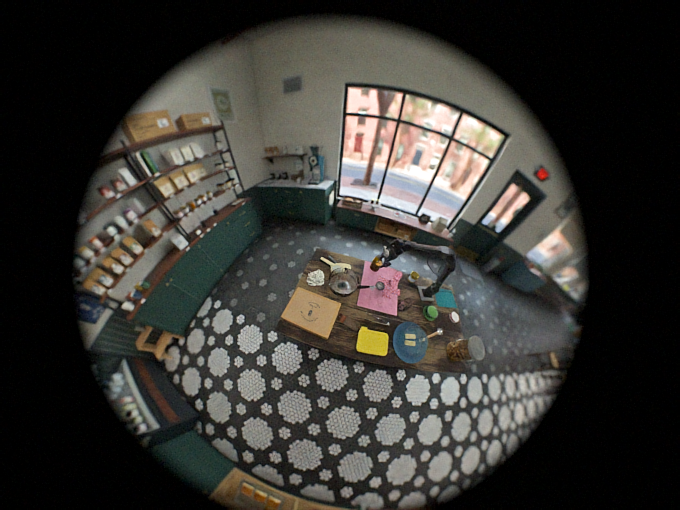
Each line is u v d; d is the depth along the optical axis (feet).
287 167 7.152
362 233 8.423
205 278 4.571
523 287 5.317
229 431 1.975
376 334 2.045
